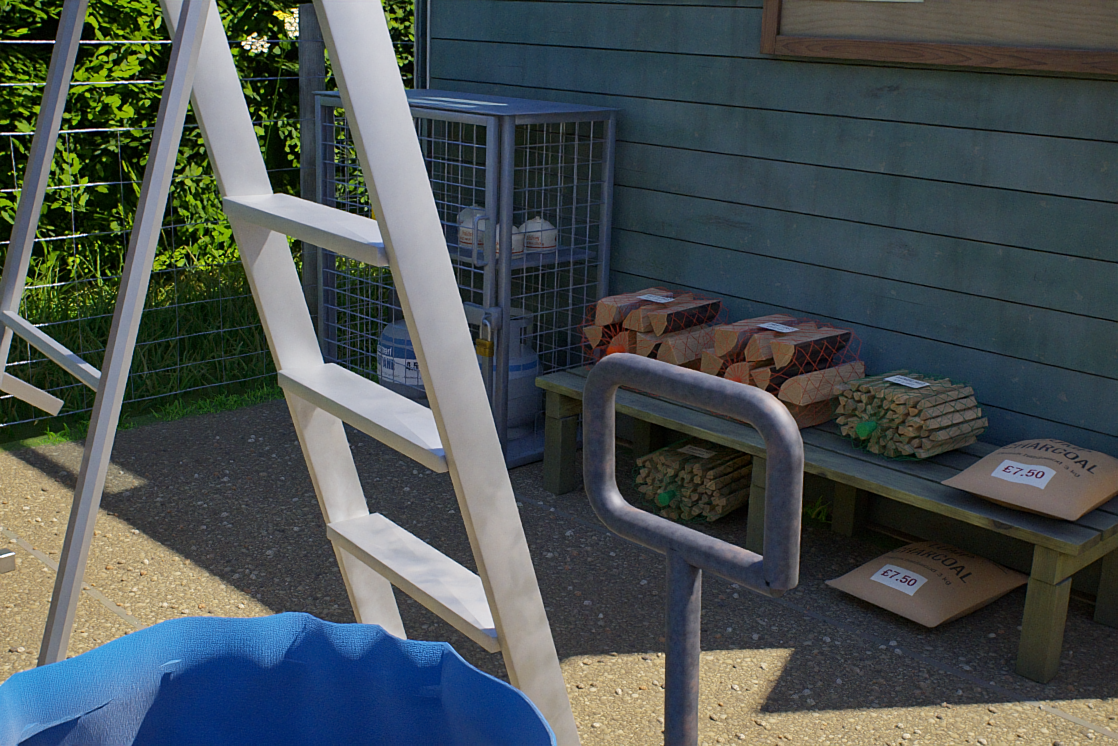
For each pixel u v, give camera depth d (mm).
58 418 3872
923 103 2973
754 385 3079
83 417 3849
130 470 3488
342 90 1295
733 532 3210
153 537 3063
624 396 3243
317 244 1476
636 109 3582
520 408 3578
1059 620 2504
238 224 1696
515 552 1536
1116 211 2707
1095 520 2535
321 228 1467
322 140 3857
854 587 2822
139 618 2664
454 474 1471
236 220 1693
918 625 2750
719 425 3041
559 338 3941
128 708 750
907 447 2796
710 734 2308
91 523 1258
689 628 798
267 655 767
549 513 3291
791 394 2962
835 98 3133
